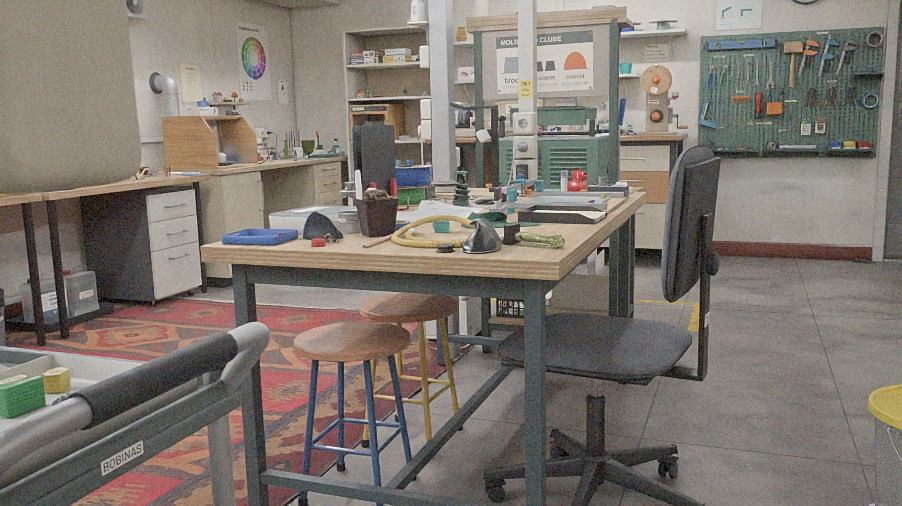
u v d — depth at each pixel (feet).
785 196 18.260
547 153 10.701
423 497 6.221
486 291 5.722
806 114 17.765
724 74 18.228
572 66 10.313
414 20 10.579
